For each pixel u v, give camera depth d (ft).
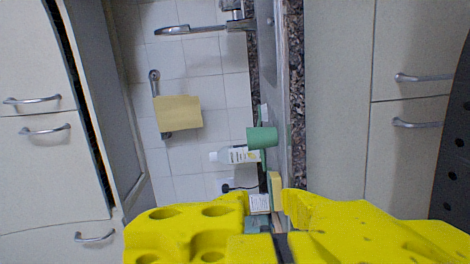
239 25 2.945
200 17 3.329
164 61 3.490
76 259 3.141
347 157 1.882
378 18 1.589
